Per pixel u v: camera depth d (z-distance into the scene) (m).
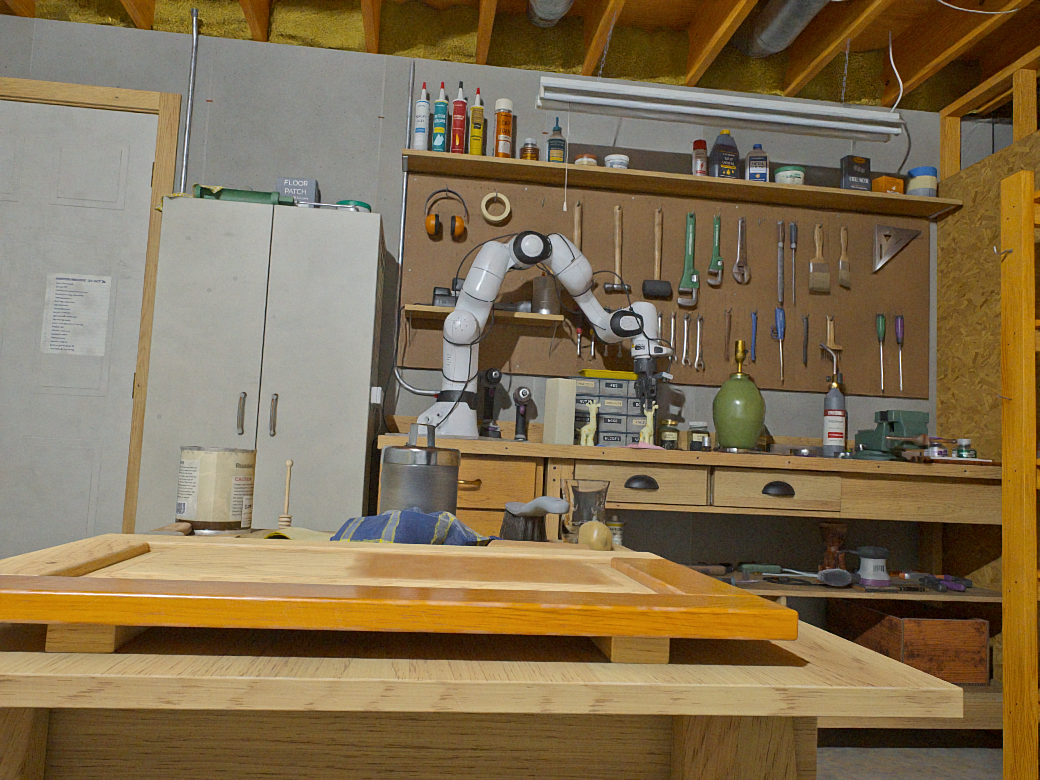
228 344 2.496
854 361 3.166
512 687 0.465
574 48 3.181
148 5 2.966
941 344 3.209
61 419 2.831
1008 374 2.311
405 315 2.927
